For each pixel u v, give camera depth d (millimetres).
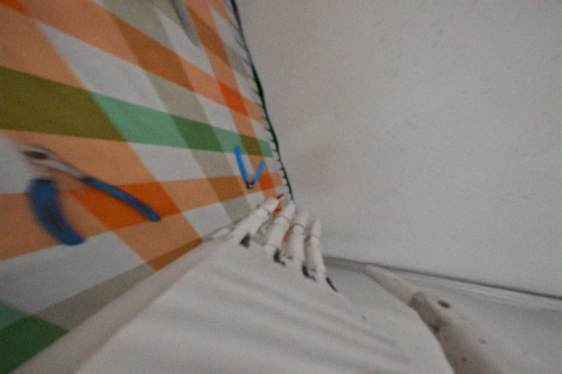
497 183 227
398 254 382
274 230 80
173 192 155
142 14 140
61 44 100
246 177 250
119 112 123
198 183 181
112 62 121
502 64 176
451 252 321
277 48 270
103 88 115
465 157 232
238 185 242
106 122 116
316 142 323
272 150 371
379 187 314
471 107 198
